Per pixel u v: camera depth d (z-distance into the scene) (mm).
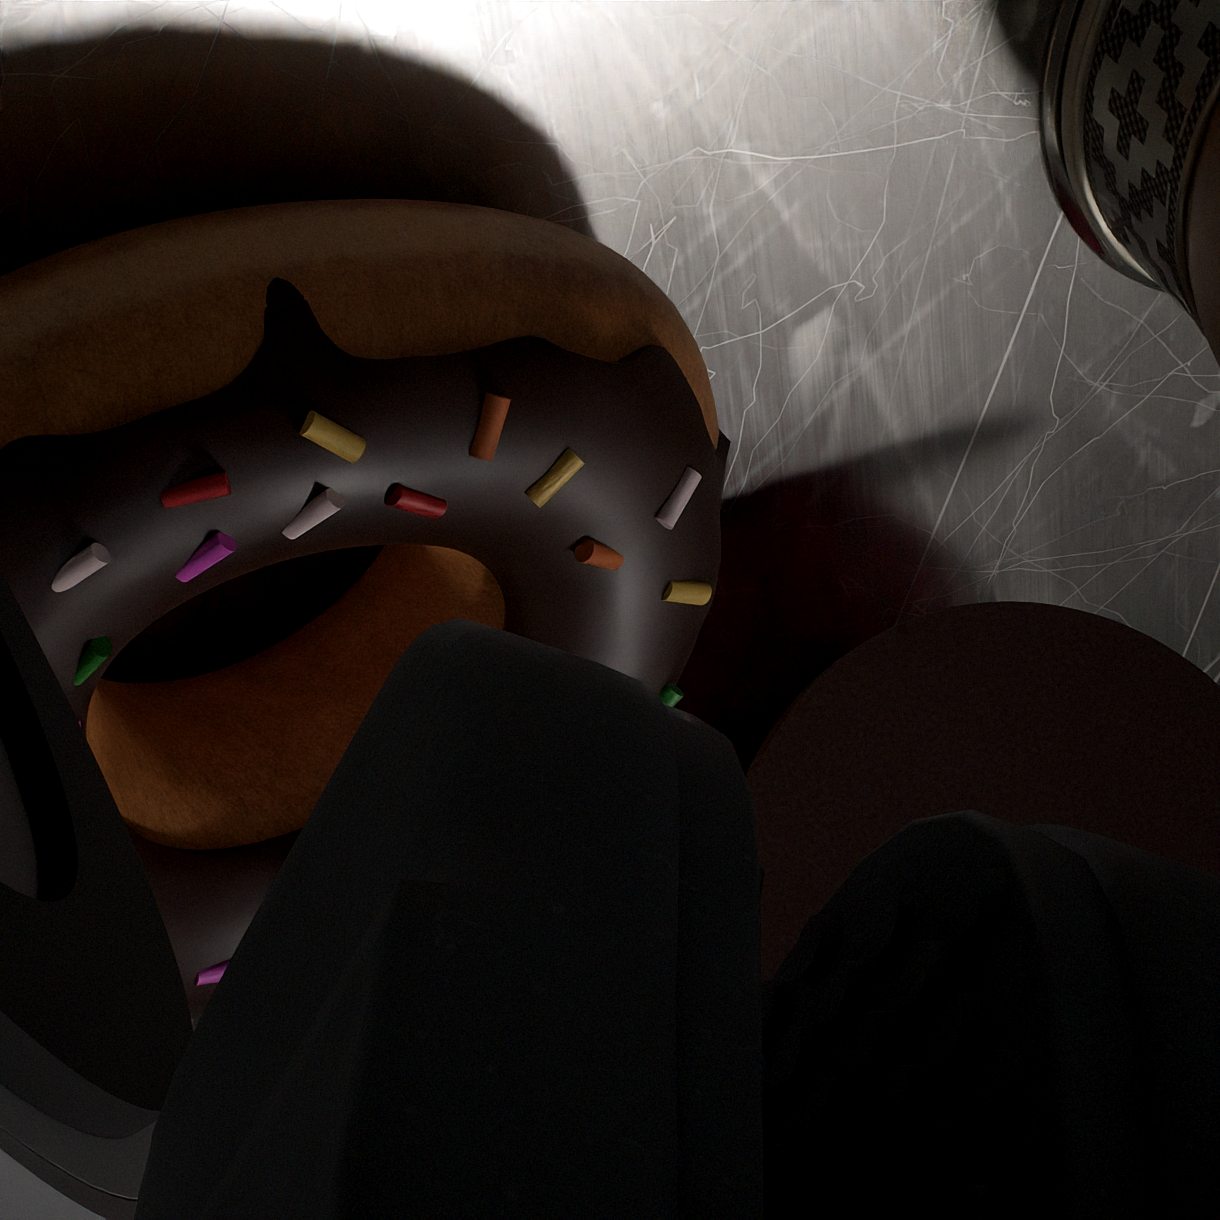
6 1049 178
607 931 111
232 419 328
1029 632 419
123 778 359
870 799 410
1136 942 122
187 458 327
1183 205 379
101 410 327
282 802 374
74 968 203
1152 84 379
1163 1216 113
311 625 389
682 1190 106
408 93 356
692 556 366
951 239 404
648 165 376
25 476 325
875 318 407
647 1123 106
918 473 428
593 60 363
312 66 348
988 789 414
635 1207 103
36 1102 185
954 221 402
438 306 339
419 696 123
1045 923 122
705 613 376
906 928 132
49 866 230
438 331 338
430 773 118
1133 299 424
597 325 350
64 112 339
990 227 405
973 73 388
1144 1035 119
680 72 369
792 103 379
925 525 435
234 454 328
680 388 358
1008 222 406
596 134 370
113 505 326
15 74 334
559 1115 105
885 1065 130
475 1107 104
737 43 370
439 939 108
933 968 127
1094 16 384
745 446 412
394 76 354
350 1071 105
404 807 119
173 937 364
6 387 327
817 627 439
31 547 325
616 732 118
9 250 347
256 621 396
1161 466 447
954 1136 122
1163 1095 117
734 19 368
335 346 333
